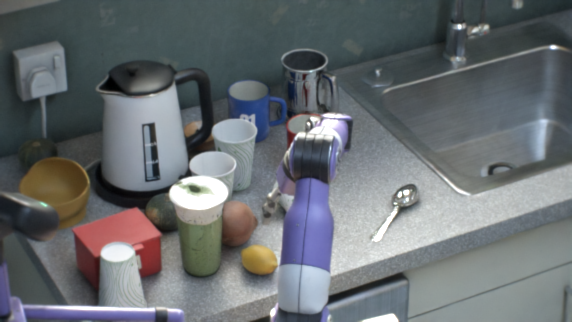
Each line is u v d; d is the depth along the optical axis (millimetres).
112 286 2399
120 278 2392
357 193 2733
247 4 2930
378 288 2608
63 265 2554
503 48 3179
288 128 2736
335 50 3086
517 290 2834
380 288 2608
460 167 3116
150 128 2630
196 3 2874
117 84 2630
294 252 2038
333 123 2205
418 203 2706
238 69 2996
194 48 2922
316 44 3056
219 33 2933
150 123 2626
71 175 2704
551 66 3207
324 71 2874
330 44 3072
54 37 2765
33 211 1859
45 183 2708
